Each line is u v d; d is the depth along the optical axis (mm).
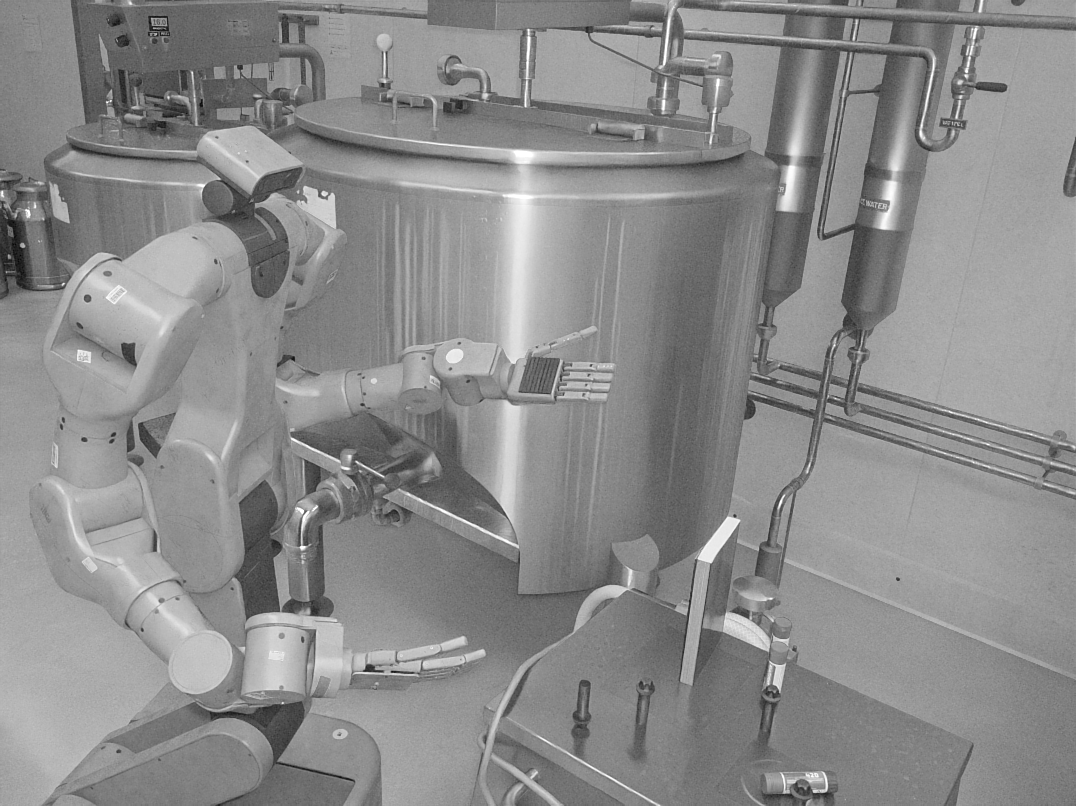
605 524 2003
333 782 1840
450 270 1763
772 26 2918
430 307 1799
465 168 1754
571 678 1388
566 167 1773
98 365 1150
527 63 2161
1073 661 2844
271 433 1521
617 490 1981
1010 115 2577
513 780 1325
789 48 2636
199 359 1368
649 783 1207
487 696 2625
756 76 2991
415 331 1827
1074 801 2388
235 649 1159
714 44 3050
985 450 2858
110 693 2550
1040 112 2531
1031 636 2903
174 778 1645
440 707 2573
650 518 2056
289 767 1853
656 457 1998
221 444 1383
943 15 2187
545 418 1870
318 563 2851
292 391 1606
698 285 1890
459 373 1567
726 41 2669
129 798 1691
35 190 5608
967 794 2389
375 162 1796
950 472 2942
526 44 2146
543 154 1746
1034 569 2861
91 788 1705
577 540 1996
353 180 1773
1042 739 2592
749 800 1190
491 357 1570
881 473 3085
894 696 2724
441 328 1810
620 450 1944
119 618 1181
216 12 2955
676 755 1256
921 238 2809
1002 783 2431
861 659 2874
